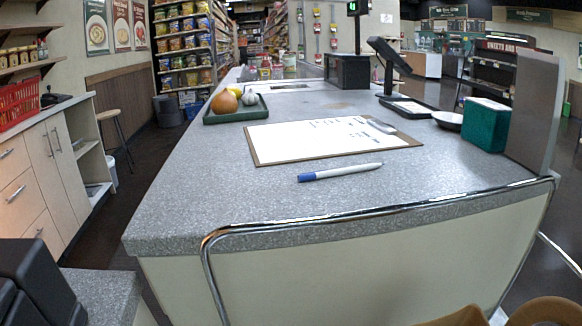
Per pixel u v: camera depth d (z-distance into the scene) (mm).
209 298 339
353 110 761
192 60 4314
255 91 1119
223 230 232
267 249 315
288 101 894
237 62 12976
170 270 312
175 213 333
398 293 388
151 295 1195
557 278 979
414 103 819
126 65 3209
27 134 1052
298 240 314
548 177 272
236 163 464
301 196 360
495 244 386
